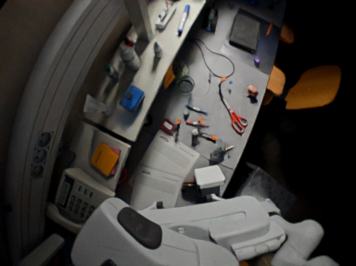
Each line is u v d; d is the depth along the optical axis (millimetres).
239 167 1439
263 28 643
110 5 265
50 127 270
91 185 364
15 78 179
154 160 630
